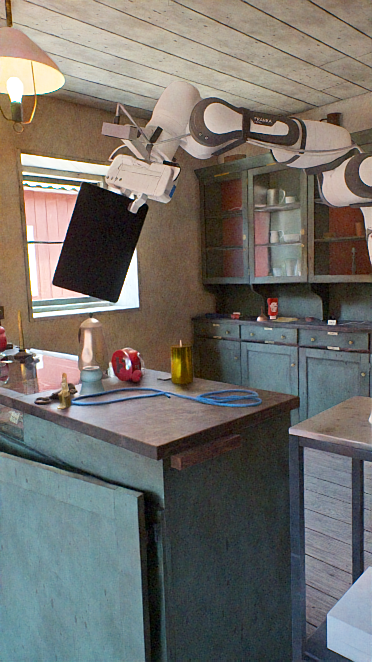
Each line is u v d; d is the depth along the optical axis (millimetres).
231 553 1349
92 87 3263
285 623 1550
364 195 1231
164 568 1180
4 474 1388
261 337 3950
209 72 3083
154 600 1214
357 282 3489
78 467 1421
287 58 2925
